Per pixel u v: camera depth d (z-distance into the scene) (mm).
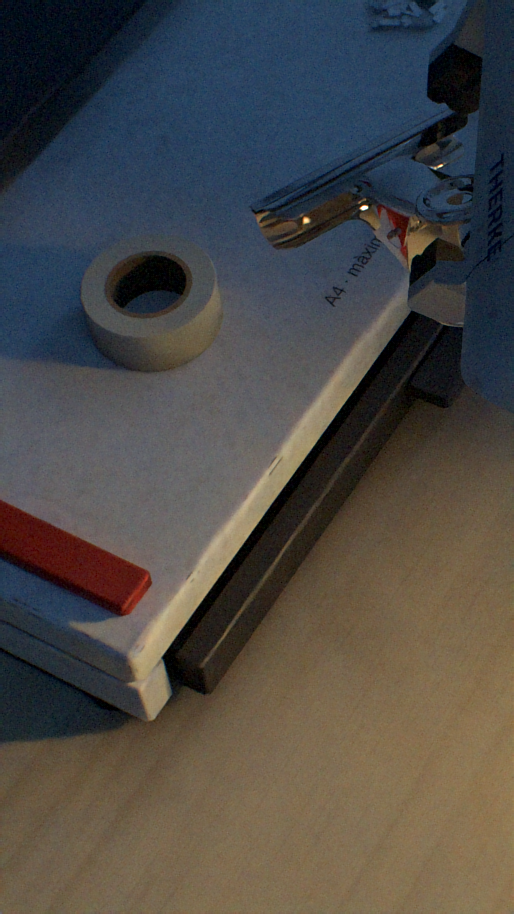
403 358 727
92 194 749
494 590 698
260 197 748
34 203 747
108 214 743
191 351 698
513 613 692
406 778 655
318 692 674
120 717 670
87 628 638
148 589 646
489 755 660
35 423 686
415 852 640
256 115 773
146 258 707
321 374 698
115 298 706
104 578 641
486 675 678
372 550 708
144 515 663
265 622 691
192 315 689
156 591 646
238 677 678
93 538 658
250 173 755
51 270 727
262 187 751
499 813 648
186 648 656
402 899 630
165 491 669
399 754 660
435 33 799
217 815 648
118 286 707
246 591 669
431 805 649
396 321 724
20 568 652
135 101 778
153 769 658
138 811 649
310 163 758
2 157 761
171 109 776
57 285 723
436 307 572
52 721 669
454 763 658
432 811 648
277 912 628
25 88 705
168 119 772
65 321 713
